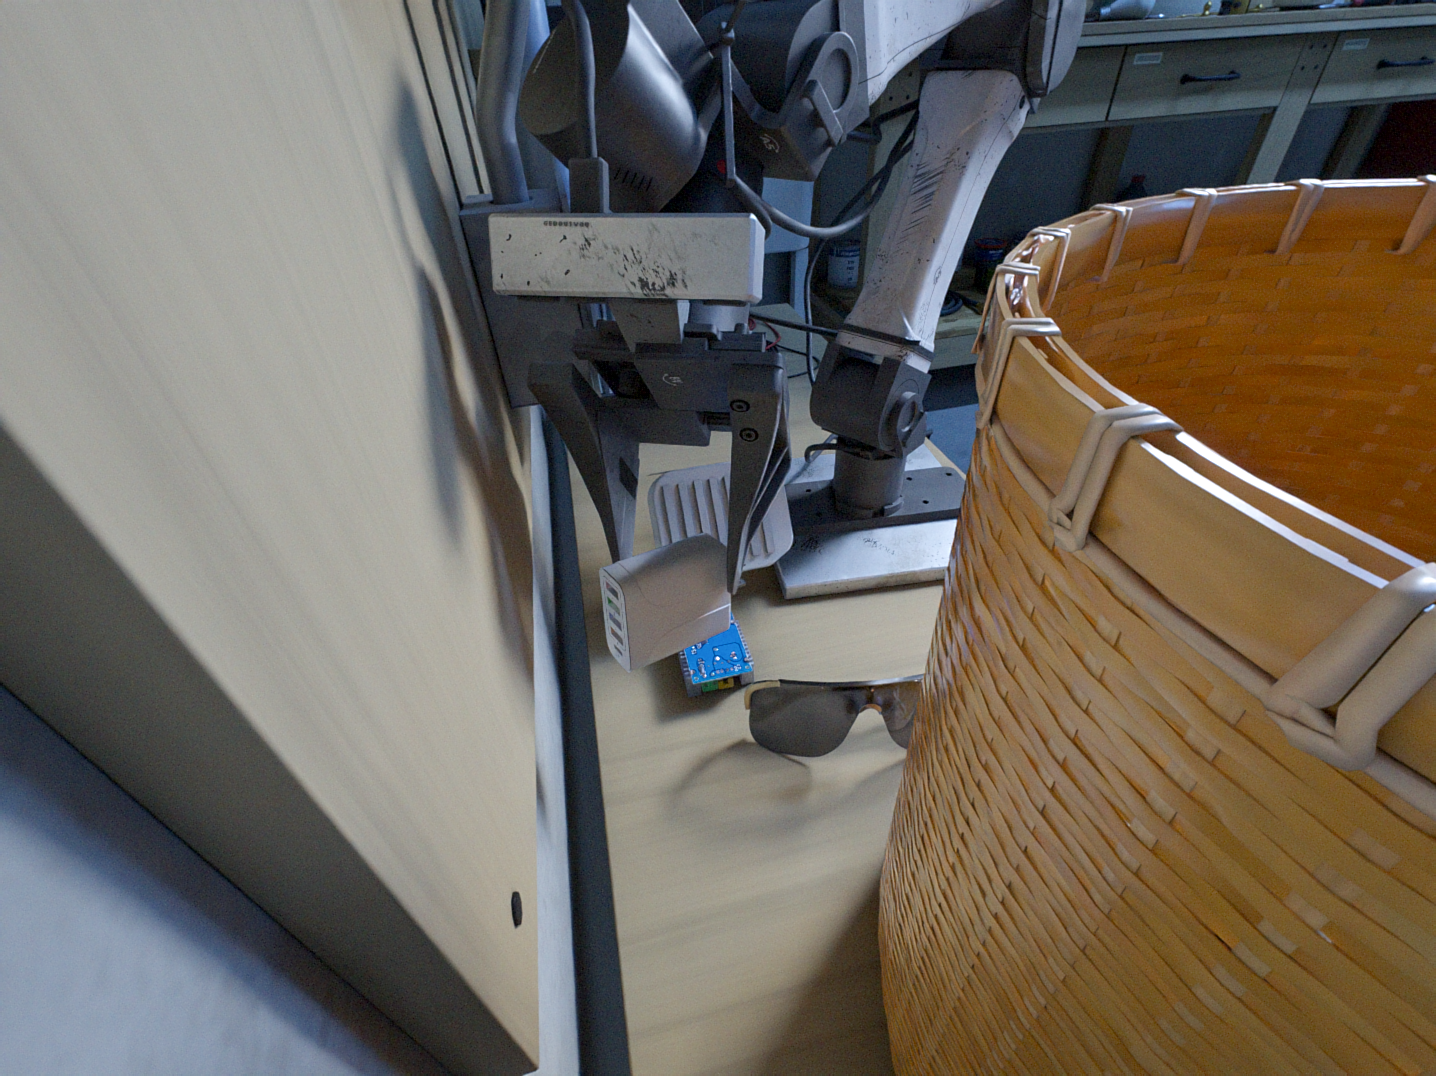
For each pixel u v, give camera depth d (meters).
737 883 0.351
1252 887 0.083
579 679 0.663
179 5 0.088
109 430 0.061
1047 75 0.428
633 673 0.471
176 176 0.080
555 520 0.726
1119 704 0.096
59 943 0.066
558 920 0.324
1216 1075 0.100
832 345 0.501
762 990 0.311
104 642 0.064
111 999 0.071
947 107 0.443
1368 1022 0.076
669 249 0.202
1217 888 0.088
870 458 0.533
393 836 0.107
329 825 0.090
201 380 0.077
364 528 0.120
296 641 0.088
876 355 0.490
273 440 0.092
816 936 0.329
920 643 0.482
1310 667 0.065
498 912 0.160
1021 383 0.107
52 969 0.065
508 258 0.212
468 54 0.511
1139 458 0.080
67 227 0.061
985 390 0.123
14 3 0.059
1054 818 0.118
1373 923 0.071
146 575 0.063
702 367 0.253
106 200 0.067
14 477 0.053
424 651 0.140
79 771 0.072
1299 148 2.295
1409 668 0.057
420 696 0.133
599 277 0.208
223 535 0.076
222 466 0.079
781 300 2.178
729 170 0.268
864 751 0.412
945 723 0.164
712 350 0.248
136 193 0.072
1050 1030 0.139
